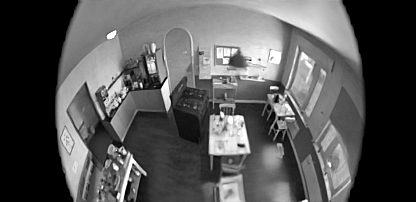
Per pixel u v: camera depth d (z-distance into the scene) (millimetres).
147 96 3033
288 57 2610
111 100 2122
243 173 2160
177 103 2346
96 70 1470
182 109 2217
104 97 1682
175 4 1622
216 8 2169
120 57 2597
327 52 897
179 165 2296
